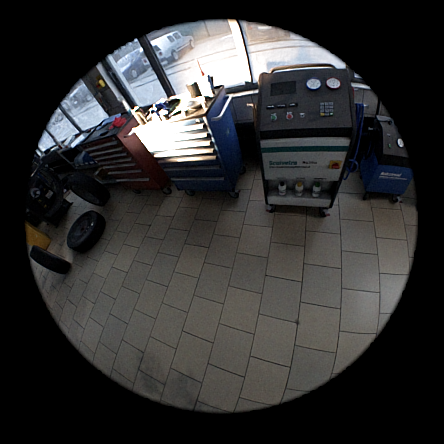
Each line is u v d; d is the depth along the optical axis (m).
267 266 1.401
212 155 1.379
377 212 1.336
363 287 1.102
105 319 1.559
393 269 1.079
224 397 0.988
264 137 1.011
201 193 2.080
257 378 1.011
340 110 0.816
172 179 1.772
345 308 1.075
